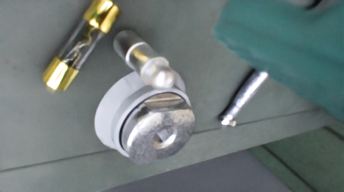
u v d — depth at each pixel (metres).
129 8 0.107
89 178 0.151
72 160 0.136
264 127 0.238
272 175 0.446
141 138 0.120
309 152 0.402
